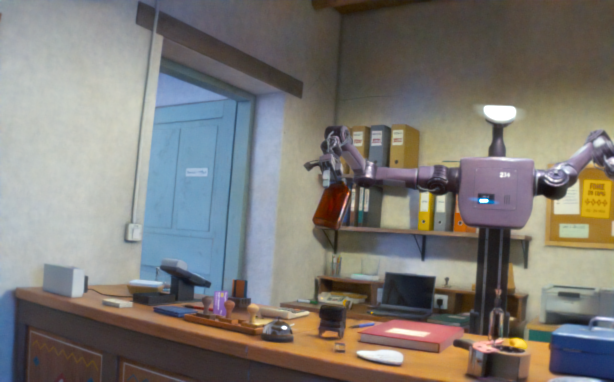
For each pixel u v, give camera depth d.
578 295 2.612
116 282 2.334
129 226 2.365
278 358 1.242
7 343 1.877
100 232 2.260
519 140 3.324
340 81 4.039
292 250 3.561
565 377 1.066
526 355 1.070
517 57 3.379
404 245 3.646
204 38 2.786
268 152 3.481
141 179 2.456
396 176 2.158
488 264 2.179
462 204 2.062
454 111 3.564
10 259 1.897
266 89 3.423
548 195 1.992
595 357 1.085
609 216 2.992
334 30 4.004
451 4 3.647
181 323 1.484
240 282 1.947
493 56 3.461
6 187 1.881
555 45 3.261
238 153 3.543
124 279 2.374
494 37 3.469
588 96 3.131
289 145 3.513
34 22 1.955
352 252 3.839
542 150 3.245
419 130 3.678
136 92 2.418
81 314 1.632
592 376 1.084
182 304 1.853
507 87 3.395
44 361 1.767
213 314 1.545
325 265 3.938
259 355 1.270
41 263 2.012
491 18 3.492
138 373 1.517
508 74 3.399
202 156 3.760
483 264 2.186
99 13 2.219
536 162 3.257
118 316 1.540
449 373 1.106
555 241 3.130
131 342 1.521
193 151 3.814
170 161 3.935
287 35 3.466
